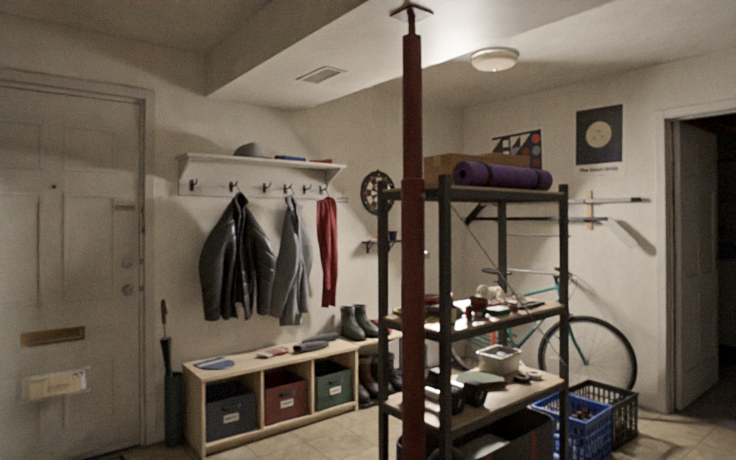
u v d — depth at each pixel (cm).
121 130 272.0
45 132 248.6
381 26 191.8
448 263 176.3
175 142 291.1
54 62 251.4
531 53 303.3
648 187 328.6
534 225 400.0
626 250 340.2
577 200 365.9
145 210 278.2
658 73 323.5
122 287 271.2
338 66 242.9
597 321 330.7
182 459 261.0
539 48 294.1
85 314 259.3
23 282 241.8
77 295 257.1
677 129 325.1
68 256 254.7
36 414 244.3
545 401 279.1
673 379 321.5
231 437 273.7
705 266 363.1
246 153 297.3
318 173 354.0
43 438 246.0
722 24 254.9
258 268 304.6
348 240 373.0
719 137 535.0
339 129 368.8
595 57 310.1
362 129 383.0
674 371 324.8
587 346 362.5
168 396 275.1
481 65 304.3
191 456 264.4
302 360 301.4
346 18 183.8
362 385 354.9
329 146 362.8
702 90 302.7
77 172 257.8
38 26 246.9
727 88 291.9
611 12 241.2
